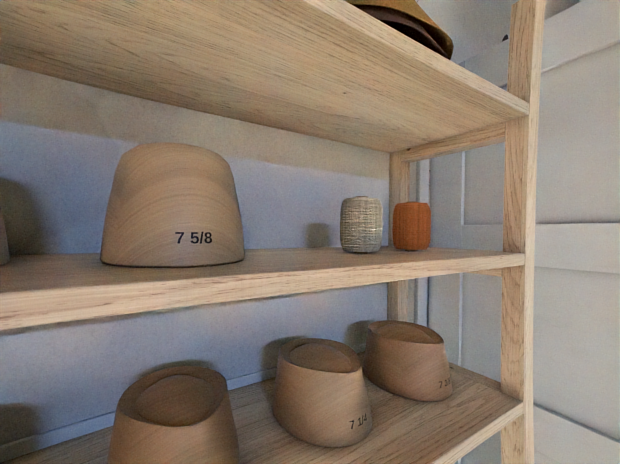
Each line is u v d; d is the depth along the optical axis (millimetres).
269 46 361
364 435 461
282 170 664
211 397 400
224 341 599
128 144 503
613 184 621
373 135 690
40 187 444
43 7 312
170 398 380
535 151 585
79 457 428
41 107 444
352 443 447
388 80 438
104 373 491
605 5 629
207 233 318
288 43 355
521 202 576
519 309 579
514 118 581
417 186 917
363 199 507
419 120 594
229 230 345
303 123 618
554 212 697
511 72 593
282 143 663
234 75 429
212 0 292
